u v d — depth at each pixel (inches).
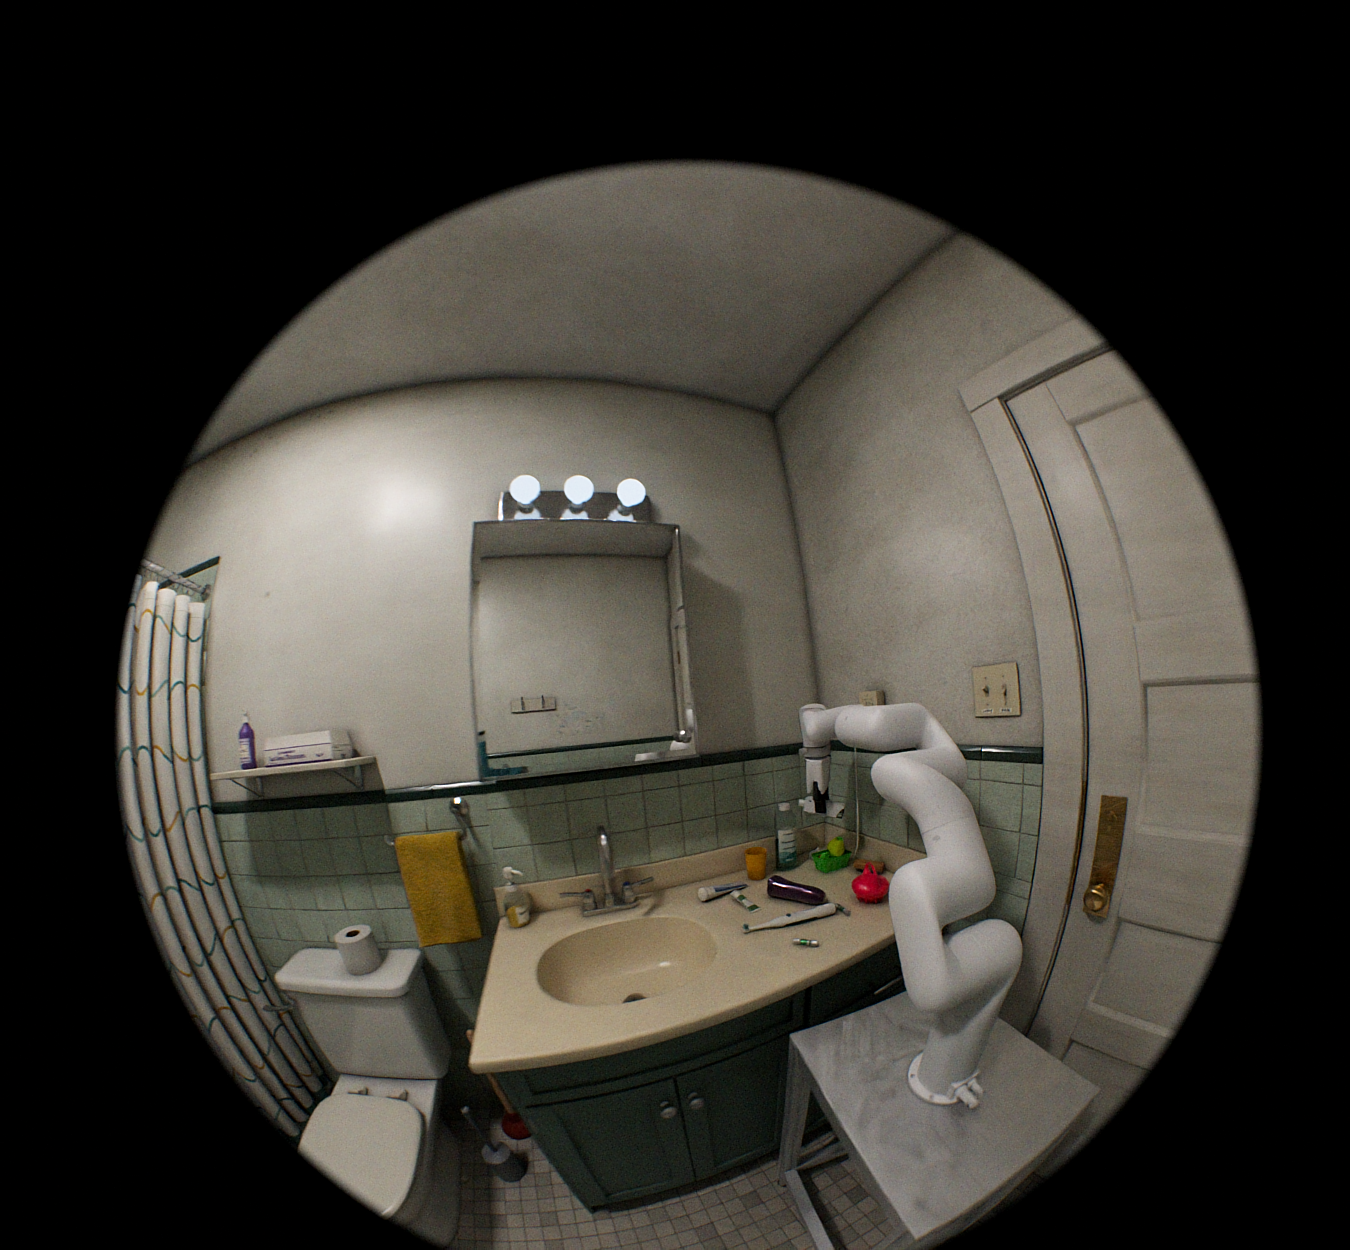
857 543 39.24
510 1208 16.98
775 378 40.14
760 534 47.30
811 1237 12.62
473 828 34.99
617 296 24.68
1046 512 17.97
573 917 35.69
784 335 31.65
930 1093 13.24
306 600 27.58
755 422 47.44
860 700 41.06
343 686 29.99
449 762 34.50
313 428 24.35
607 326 29.22
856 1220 14.74
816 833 49.58
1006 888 24.95
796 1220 16.70
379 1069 22.51
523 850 36.83
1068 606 18.35
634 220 14.10
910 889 15.06
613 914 36.26
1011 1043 14.37
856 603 41.26
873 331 26.07
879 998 28.34
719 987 23.79
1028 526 19.78
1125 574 13.71
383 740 31.84
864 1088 15.57
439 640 33.93
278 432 21.67
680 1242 15.20
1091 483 13.82
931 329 19.77
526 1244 12.34
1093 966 15.62
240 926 20.78
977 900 14.16
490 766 31.31
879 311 23.77
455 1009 33.00
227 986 14.46
